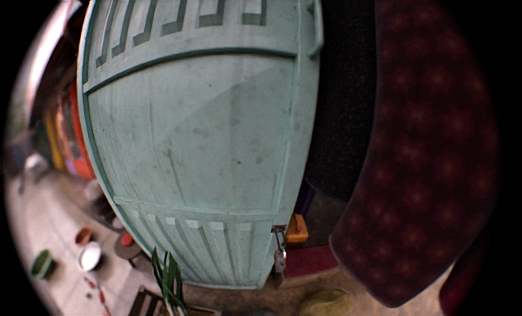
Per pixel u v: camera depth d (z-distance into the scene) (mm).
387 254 81
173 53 141
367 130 156
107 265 467
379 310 278
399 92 73
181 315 251
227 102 196
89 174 1366
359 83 140
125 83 156
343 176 197
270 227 342
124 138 199
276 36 153
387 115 98
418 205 59
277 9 126
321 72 208
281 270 257
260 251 405
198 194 274
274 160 251
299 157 230
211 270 467
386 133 103
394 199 89
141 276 550
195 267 456
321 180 230
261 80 185
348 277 639
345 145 184
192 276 529
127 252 492
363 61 128
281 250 254
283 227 312
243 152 237
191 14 119
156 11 98
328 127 213
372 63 119
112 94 157
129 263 597
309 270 570
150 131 199
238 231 331
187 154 226
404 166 80
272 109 208
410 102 63
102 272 386
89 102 147
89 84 118
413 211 64
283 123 221
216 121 207
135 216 302
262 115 211
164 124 197
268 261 412
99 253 449
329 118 209
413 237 57
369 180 132
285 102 205
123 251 484
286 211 289
